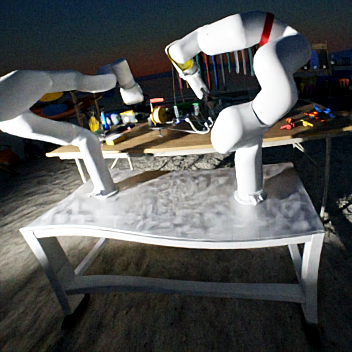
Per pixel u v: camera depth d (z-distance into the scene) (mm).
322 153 1907
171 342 609
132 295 742
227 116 450
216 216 577
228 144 485
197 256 919
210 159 2204
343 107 2501
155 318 664
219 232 504
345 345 577
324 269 745
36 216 1348
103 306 730
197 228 528
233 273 793
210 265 852
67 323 686
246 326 612
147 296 730
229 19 368
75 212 609
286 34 384
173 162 2226
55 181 1885
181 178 845
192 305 681
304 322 610
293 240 456
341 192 1237
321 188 1351
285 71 310
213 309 661
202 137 886
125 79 741
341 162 1643
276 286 568
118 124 1394
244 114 445
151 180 844
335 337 587
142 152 817
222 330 611
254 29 369
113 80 659
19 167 2456
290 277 734
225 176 823
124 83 751
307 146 2146
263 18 385
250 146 581
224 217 568
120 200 686
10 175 2223
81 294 715
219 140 516
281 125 902
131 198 702
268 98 375
